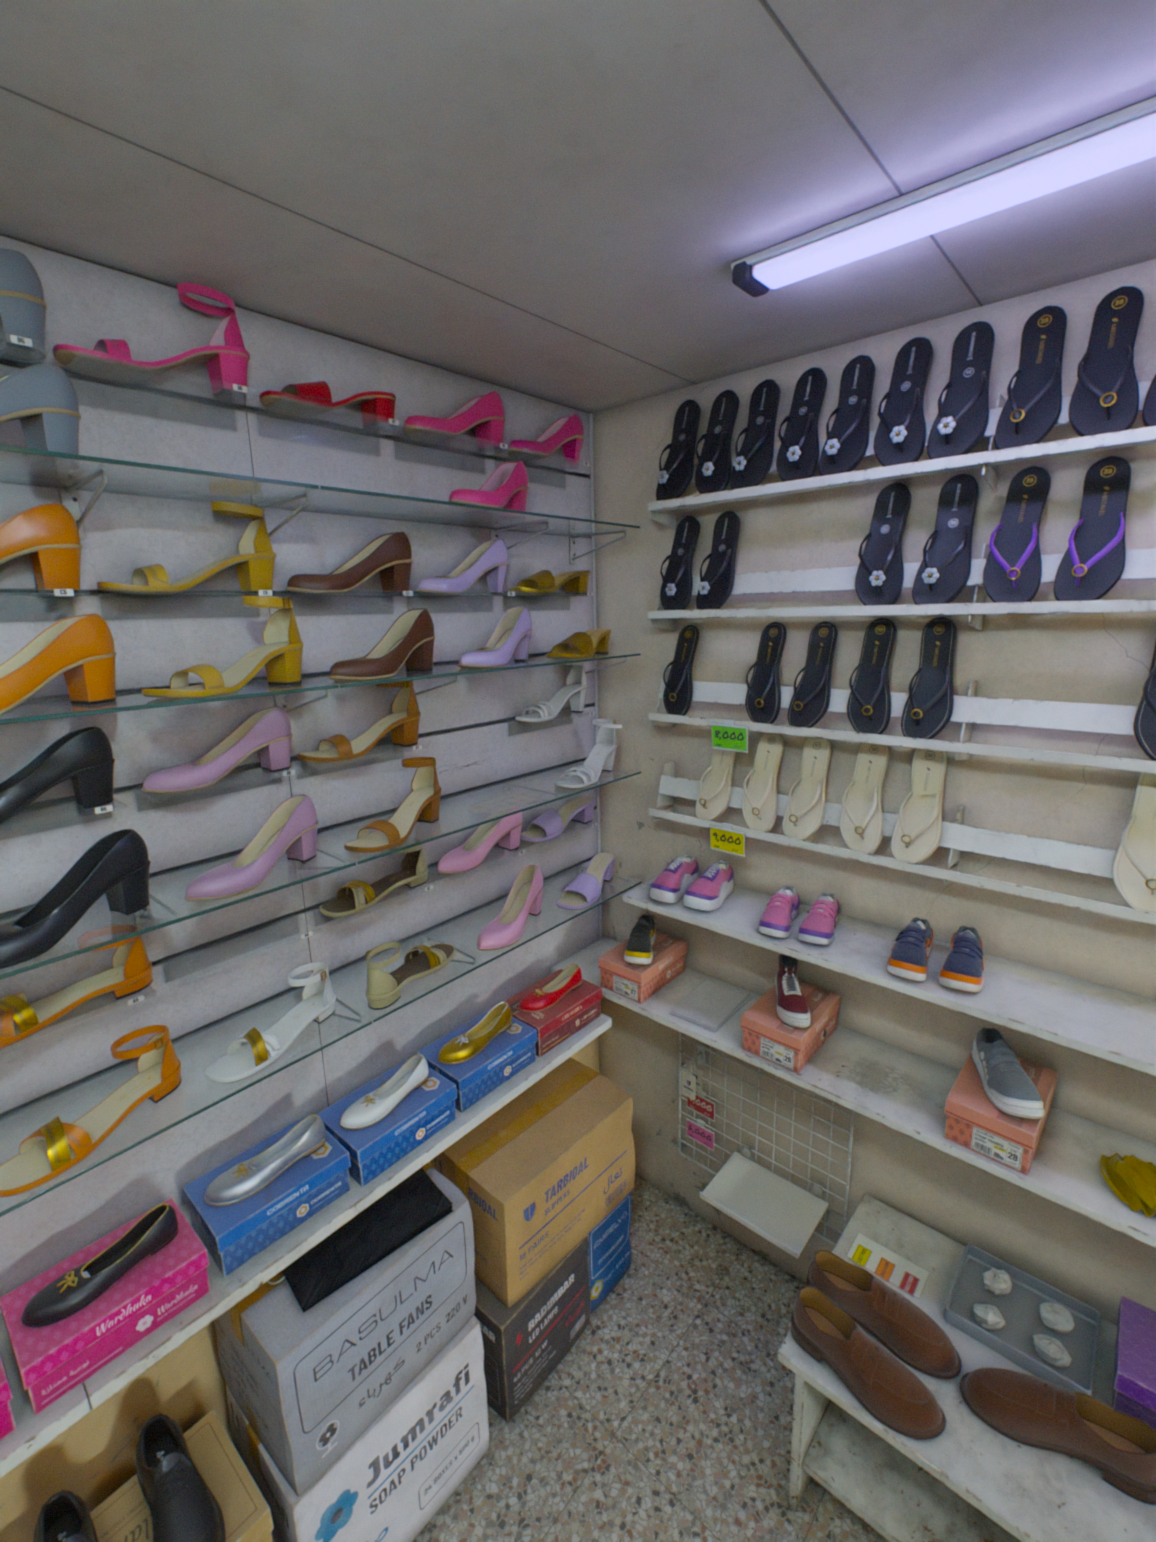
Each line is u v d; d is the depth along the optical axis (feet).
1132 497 3.720
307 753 4.297
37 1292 3.330
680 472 5.226
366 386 4.388
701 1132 6.517
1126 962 4.107
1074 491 3.881
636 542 5.921
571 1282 5.495
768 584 4.955
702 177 2.750
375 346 4.390
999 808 4.417
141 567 3.411
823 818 4.981
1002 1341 4.256
